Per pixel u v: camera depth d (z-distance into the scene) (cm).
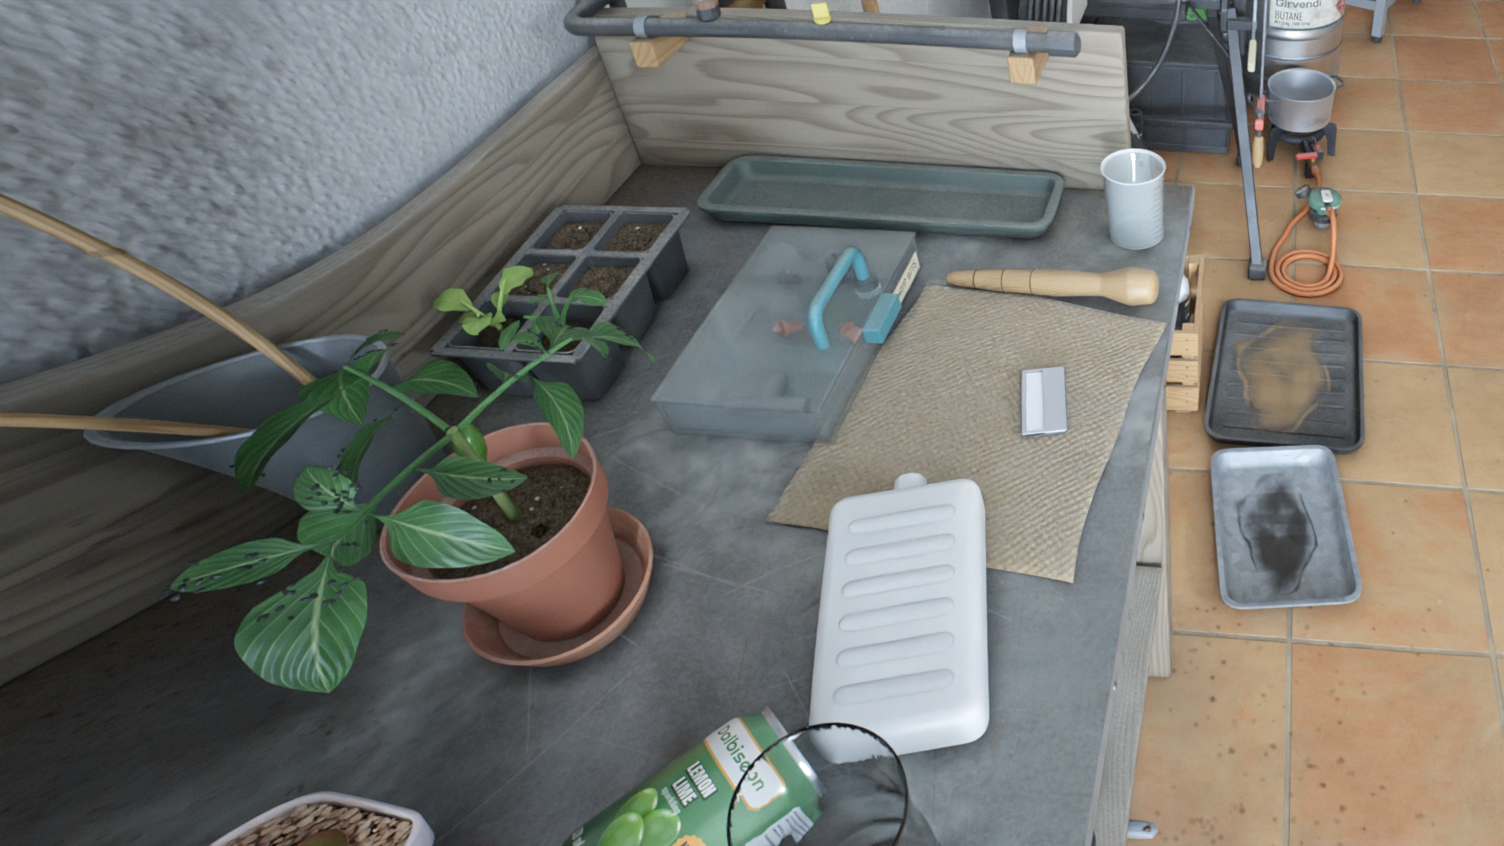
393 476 56.9
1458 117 277.3
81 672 54.0
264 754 49.6
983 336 74.8
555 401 47.9
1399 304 211.3
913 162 90.9
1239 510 166.4
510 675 51.8
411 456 57.5
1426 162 257.9
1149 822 121.7
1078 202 89.9
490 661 52.4
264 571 38.0
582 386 67.3
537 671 52.1
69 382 52.9
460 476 43.3
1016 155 89.5
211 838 47.3
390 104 67.1
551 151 79.8
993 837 46.9
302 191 62.2
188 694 52.3
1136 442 67.0
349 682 51.7
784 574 58.2
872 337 70.1
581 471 54.3
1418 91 289.2
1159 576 121.7
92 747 51.1
